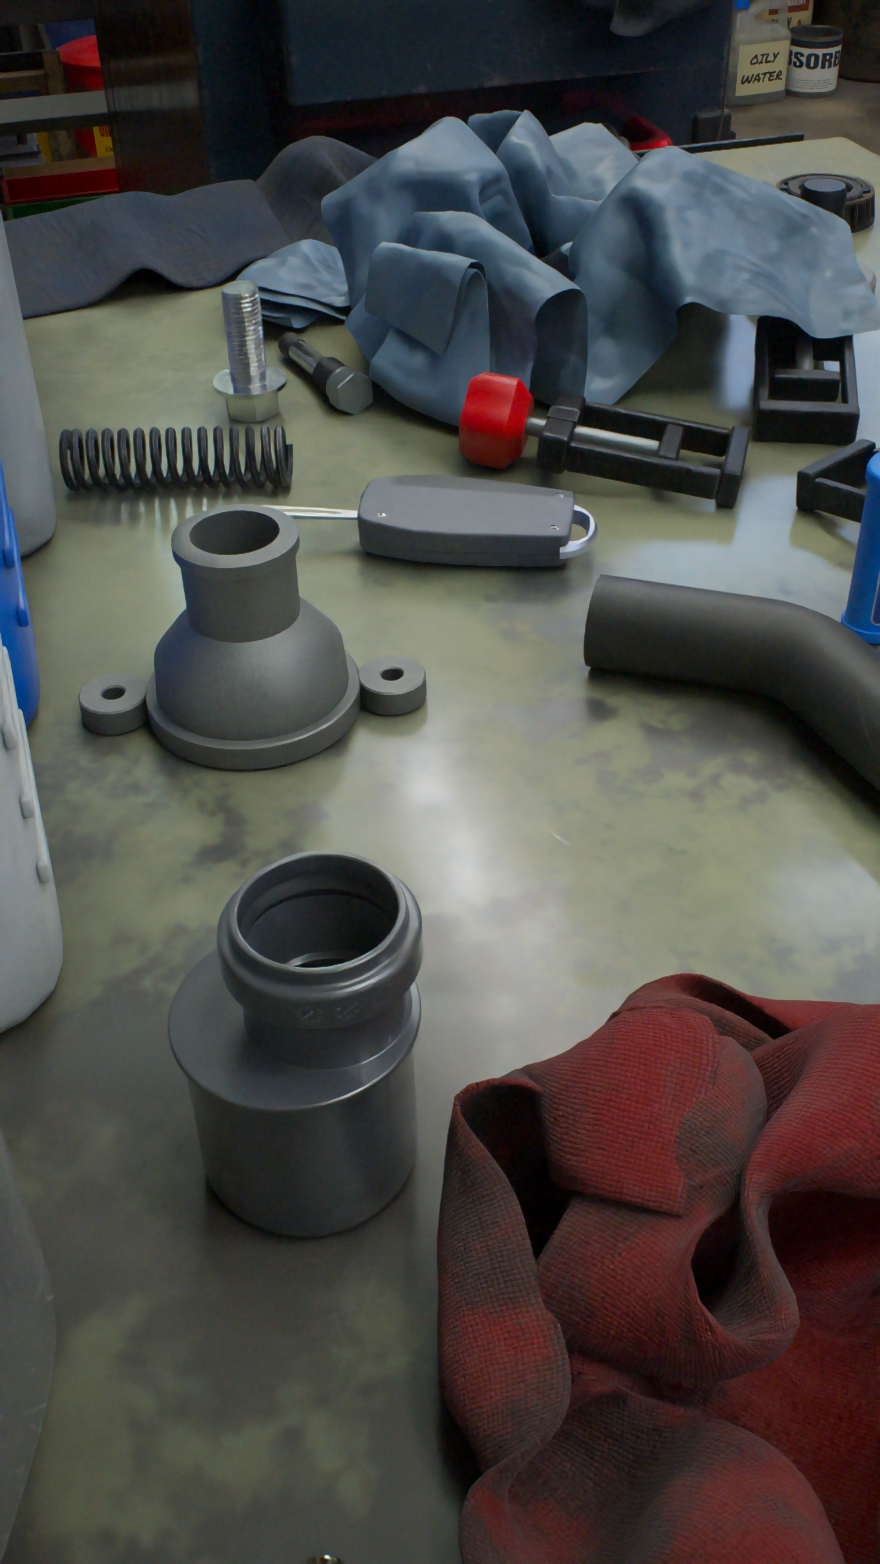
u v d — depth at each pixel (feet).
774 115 14.127
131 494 1.997
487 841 1.440
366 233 2.220
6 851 1.166
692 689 1.626
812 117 14.051
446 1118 1.184
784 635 1.540
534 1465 0.946
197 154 4.060
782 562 1.828
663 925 1.346
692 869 1.403
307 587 1.806
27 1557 0.928
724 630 1.559
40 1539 0.936
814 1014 1.171
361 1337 1.037
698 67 4.086
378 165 2.212
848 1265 1.009
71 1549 0.931
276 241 2.684
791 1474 0.872
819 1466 0.957
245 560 1.440
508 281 2.001
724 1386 1.000
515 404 1.956
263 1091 1.002
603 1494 0.929
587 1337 0.934
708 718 1.585
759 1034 1.153
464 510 1.819
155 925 1.360
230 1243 1.097
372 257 2.085
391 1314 1.052
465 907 1.369
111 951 1.335
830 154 3.068
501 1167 1.077
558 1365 0.924
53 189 9.295
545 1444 0.954
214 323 2.446
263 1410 0.997
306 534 1.905
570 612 1.750
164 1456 0.976
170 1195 1.131
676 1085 0.978
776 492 1.965
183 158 4.385
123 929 1.356
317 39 3.454
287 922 1.073
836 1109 0.949
